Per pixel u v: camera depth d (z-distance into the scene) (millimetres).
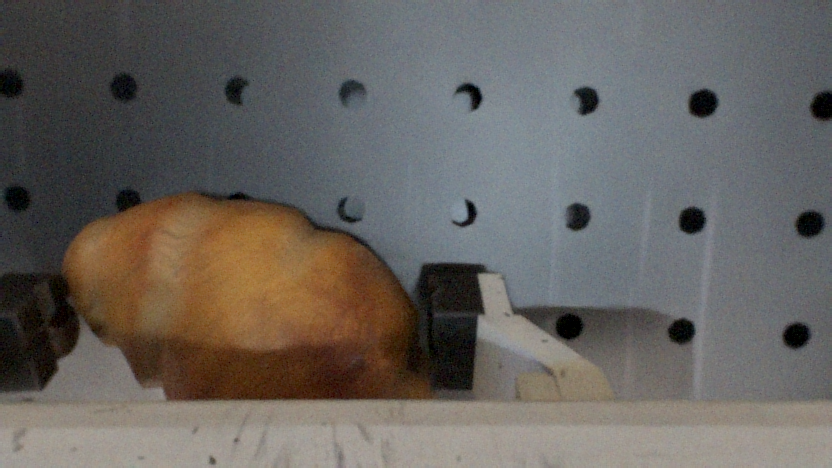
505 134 136
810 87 133
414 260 141
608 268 140
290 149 138
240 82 143
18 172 141
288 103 137
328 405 78
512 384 106
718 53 133
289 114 137
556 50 133
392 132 137
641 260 139
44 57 137
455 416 76
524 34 133
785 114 134
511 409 78
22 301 113
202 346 108
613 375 143
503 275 141
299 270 113
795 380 142
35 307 115
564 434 73
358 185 139
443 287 119
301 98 137
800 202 136
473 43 134
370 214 140
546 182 137
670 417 76
